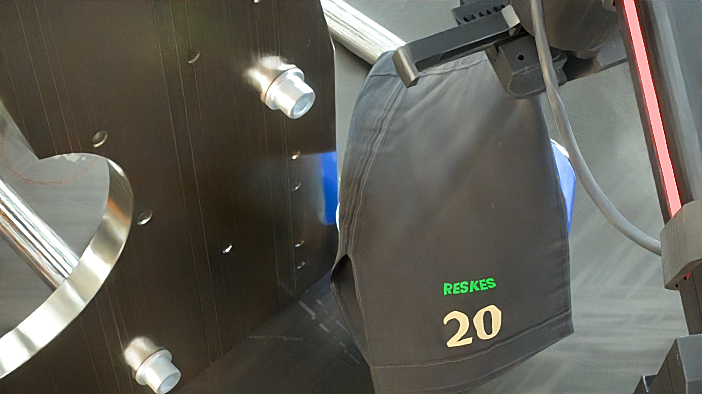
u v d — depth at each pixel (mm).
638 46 613
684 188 568
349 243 964
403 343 954
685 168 568
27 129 759
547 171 902
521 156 898
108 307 918
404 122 964
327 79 924
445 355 946
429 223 933
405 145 956
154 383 988
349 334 1069
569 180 1016
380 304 955
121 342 954
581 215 1115
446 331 939
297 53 883
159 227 900
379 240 953
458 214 923
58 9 719
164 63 802
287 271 1047
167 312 970
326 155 982
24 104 745
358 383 1051
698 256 555
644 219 1113
